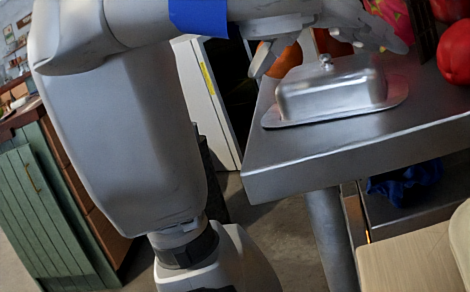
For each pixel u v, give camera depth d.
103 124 0.414
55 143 1.634
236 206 2.264
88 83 0.396
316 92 0.478
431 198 0.599
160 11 0.271
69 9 0.291
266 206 2.163
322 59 0.500
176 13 0.269
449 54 0.407
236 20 0.275
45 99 0.401
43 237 1.743
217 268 0.530
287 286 1.557
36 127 1.572
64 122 0.408
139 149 0.429
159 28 0.282
